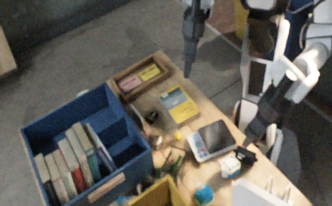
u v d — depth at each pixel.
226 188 1.310
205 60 3.141
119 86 1.751
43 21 3.603
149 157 1.335
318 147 2.376
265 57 3.056
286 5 1.416
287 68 1.115
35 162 1.232
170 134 1.520
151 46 3.391
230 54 3.150
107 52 3.420
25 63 3.472
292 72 1.110
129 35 3.566
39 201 2.385
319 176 2.233
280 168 2.087
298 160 2.108
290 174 2.052
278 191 1.276
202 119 1.554
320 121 2.519
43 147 1.555
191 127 1.531
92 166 1.246
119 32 3.626
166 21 3.647
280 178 1.310
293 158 2.121
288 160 2.117
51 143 1.564
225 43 3.266
